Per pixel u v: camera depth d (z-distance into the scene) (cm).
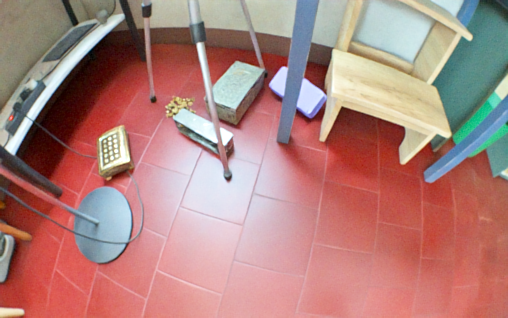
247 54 95.3
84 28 70.4
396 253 54.4
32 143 74.5
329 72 77.8
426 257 52.5
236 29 87.8
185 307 48.9
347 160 69.5
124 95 84.8
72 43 64.6
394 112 48.2
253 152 70.8
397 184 65.1
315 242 57.6
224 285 52.3
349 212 61.3
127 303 47.9
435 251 53.0
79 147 72.5
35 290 43.6
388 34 66.7
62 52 61.1
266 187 65.4
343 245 56.8
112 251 53.5
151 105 81.1
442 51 44.3
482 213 57.0
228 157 70.0
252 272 54.0
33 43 58.8
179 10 82.8
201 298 50.4
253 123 76.2
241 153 70.7
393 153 70.8
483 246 50.3
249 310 49.0
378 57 67.6
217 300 50.3
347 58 57.1
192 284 52.1
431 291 46.7
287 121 62.2
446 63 61.8
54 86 52.8
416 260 52.5
